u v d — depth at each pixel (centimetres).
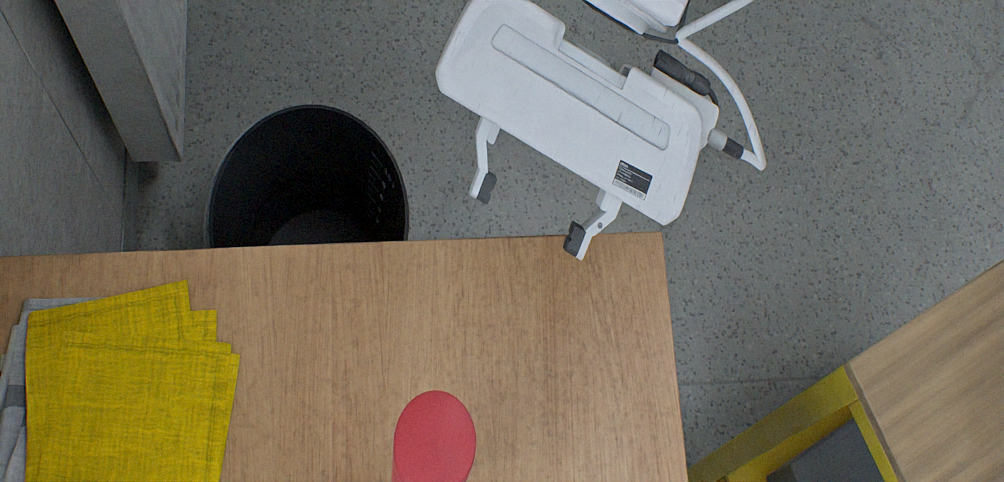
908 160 187.9
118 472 79.6
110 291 85.0
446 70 72.5
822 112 188.6
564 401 86.8
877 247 182.5
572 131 74.0
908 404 106.7
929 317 109.6
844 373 108.8
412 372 86.0
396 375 85.8
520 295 88.9
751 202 182.1
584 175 74.6
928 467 105.1
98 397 81.1
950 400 107.3
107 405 80.9
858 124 188.8
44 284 84.6
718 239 179.5
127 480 79.5
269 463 82.7
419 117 179.4
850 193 184.8
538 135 73.8
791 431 124.8
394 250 88.7
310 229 171.2
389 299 87.4
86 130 142.0
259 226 163.7
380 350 86.2
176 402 81.9
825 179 185.0
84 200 140.3
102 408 80.8
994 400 107.9
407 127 178.6
